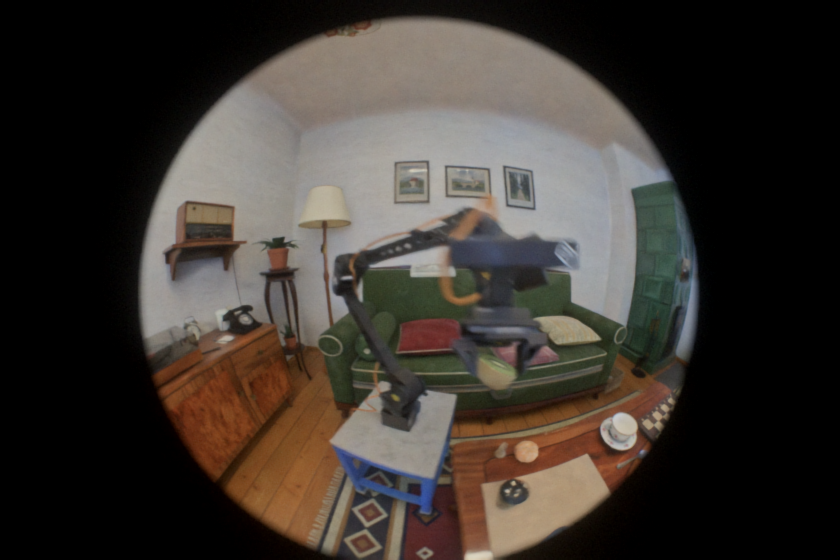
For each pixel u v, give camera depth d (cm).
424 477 34.3
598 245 147.8
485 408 93.5
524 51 43.7
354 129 139.7
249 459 52.2
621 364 120.9
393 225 159.2
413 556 24.2
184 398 28.8
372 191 153.5
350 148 144.6
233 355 60.9
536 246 14.6
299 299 178.3
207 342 60.7
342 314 178.6
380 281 150.7
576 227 146.9
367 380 92.1
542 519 14.3
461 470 31.9
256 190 105.6
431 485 34.7
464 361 24.3
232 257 91.0
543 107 98.6
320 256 168.1
